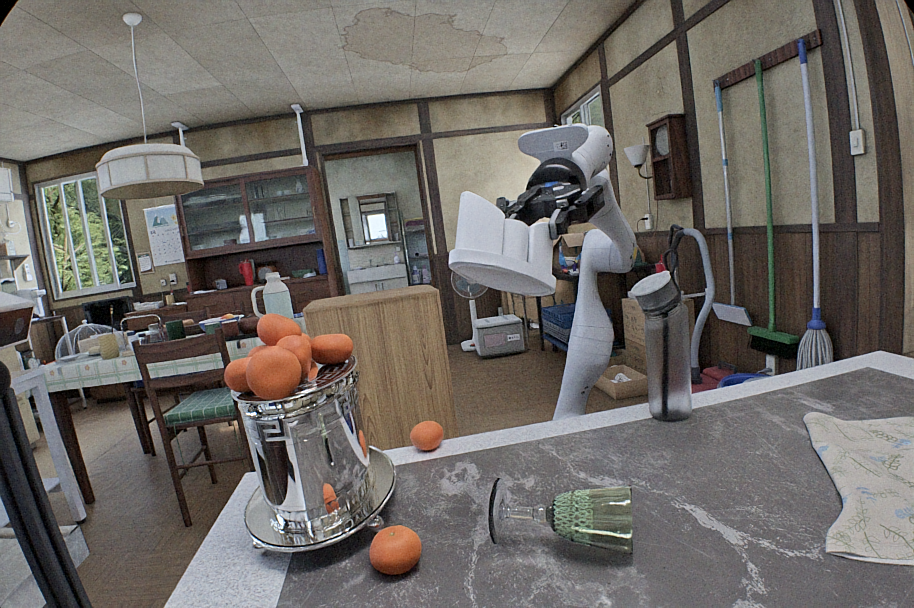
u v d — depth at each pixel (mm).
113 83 2863
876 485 424
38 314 3600
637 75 2998
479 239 453
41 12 1789
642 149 2842
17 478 228
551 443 693
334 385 503
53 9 1813
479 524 516
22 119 2995
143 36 2360
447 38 3121
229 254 4393
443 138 4500
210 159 4256
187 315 3048
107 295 4308
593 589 395
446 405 2192
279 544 466
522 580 419
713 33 2201
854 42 1447
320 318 2022
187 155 2211
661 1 2562
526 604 389
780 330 2121
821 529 411
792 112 1829
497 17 2880
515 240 465
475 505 555
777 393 749
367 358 2086
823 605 322
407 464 684
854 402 663
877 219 1528
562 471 608
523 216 563
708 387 2258
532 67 3905
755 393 770
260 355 445
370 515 505
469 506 555
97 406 4036
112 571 1589
